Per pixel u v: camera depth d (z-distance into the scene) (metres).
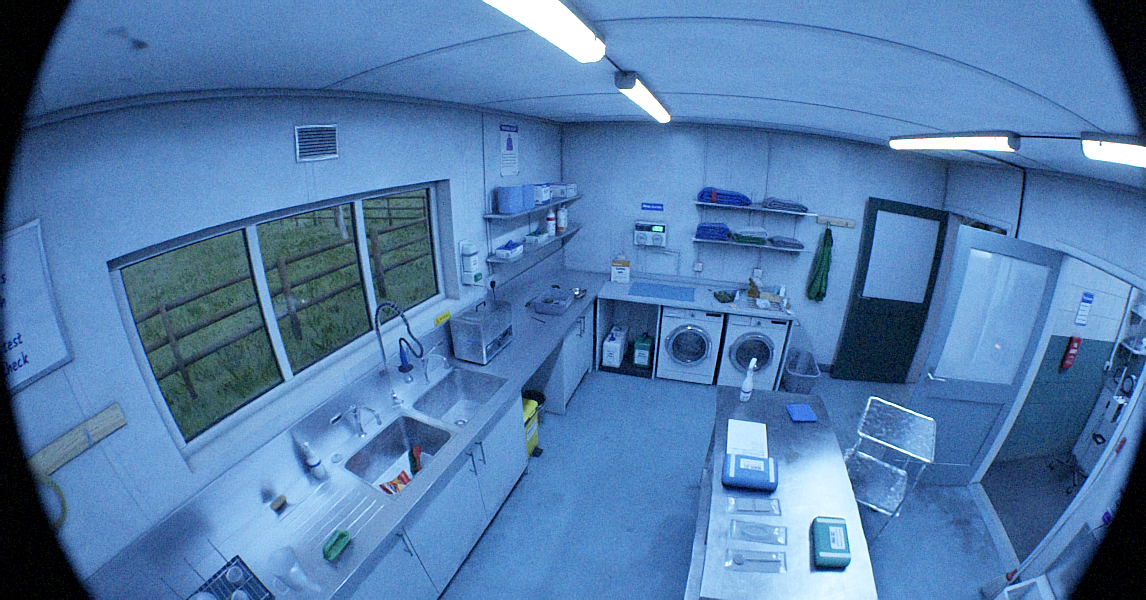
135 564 0.426
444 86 1.658
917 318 3.106
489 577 1.762
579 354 3.553
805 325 3.731
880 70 0.870
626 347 4.305
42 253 0.286
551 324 3.062
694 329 3.536
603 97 2.219
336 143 1.445
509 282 3.257
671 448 2.869
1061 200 1.086
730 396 2.081
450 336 2.506
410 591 1.306
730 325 3.447
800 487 1.362
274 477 1.188
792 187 3.371
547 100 2.338
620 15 0.827
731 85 1.581
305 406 1.408
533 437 2.816
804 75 1.174
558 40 0.821
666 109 2.592
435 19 0.782
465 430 1.816
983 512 1.459
